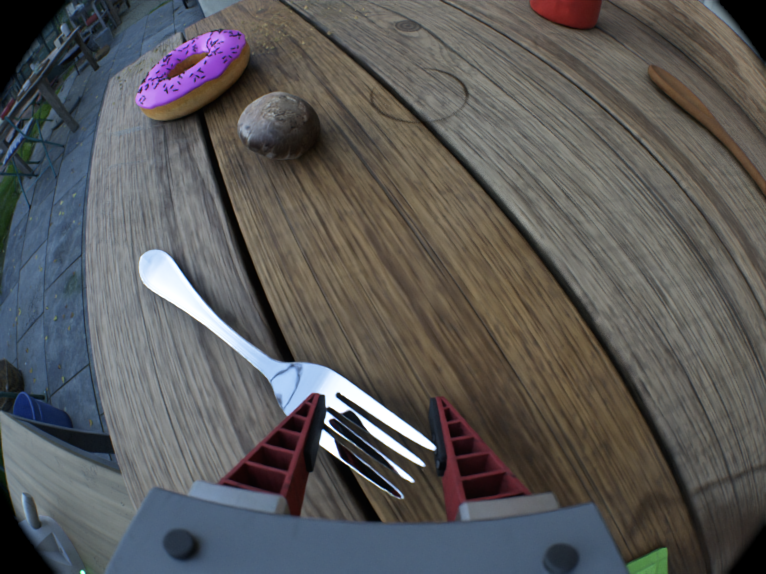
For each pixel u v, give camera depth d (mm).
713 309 138
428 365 145
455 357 145
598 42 230
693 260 149
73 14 2084
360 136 195
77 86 2403
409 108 210
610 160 177
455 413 118
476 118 194
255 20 287
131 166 216
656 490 112
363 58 229
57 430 358
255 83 231
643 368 134
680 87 194
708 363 129
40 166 1843
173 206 192
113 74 2186
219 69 202
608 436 126
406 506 125
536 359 142
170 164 208
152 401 148
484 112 196
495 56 220
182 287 162
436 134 199
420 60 222
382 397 142
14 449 229
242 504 68
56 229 1456
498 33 234
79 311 1214
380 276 161
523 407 135
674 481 112
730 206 159
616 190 169
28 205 1614
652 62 220
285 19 276
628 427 126
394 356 148
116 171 218
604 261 154
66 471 223
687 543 96
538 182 174
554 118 191
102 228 196
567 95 200
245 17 296
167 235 184
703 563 86
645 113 192
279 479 85
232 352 154
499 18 246
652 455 119
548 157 179
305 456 99
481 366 143
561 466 124
